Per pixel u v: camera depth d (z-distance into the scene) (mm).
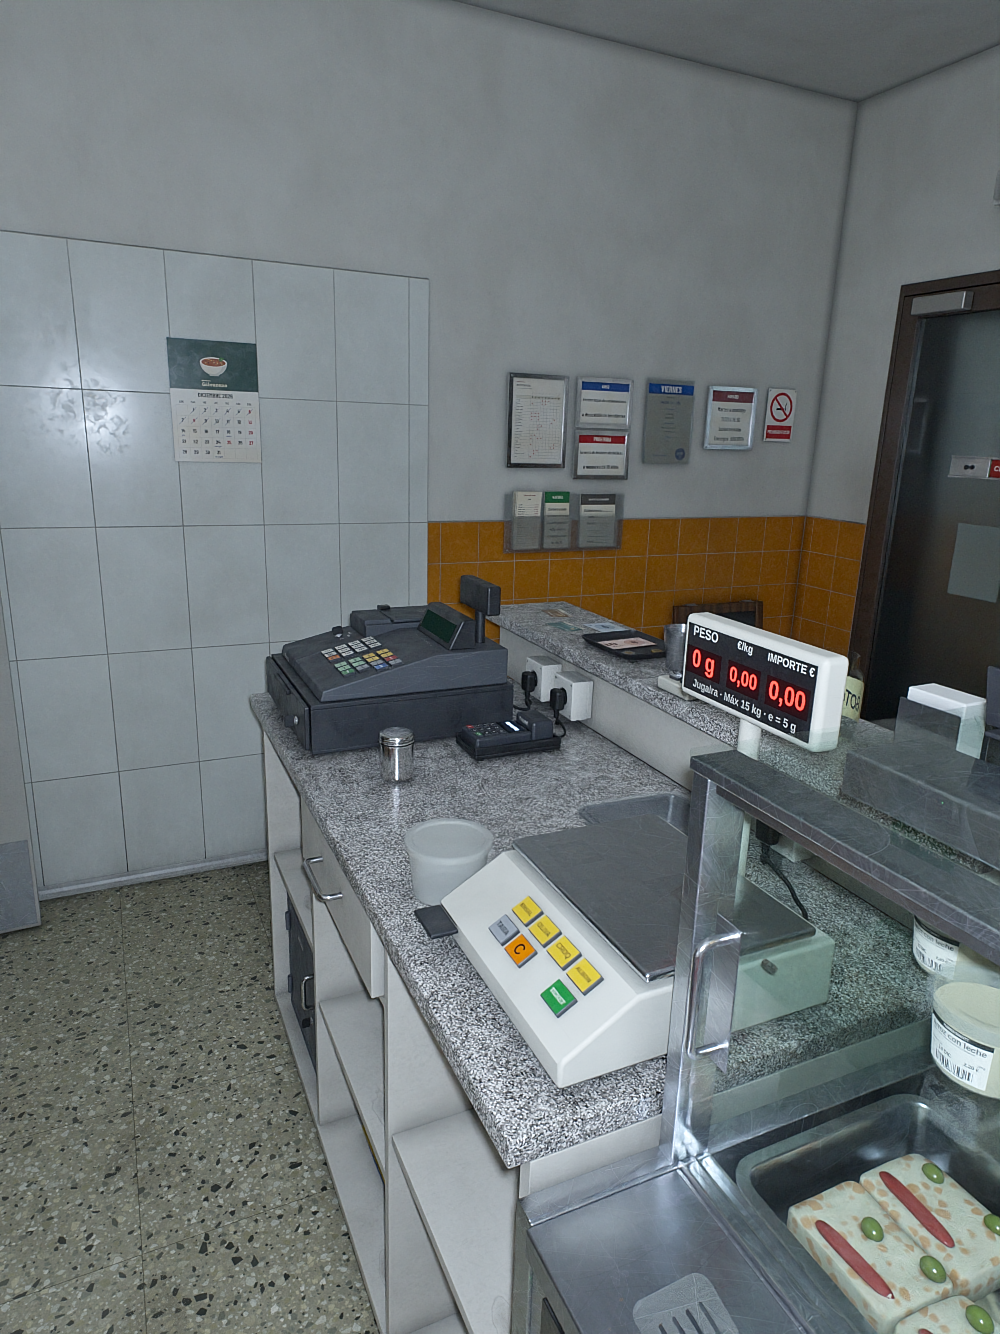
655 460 3419
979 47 2918
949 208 3100
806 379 3653
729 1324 674
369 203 2748
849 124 3425
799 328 3571
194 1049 2185
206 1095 2040
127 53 2391
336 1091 1806
